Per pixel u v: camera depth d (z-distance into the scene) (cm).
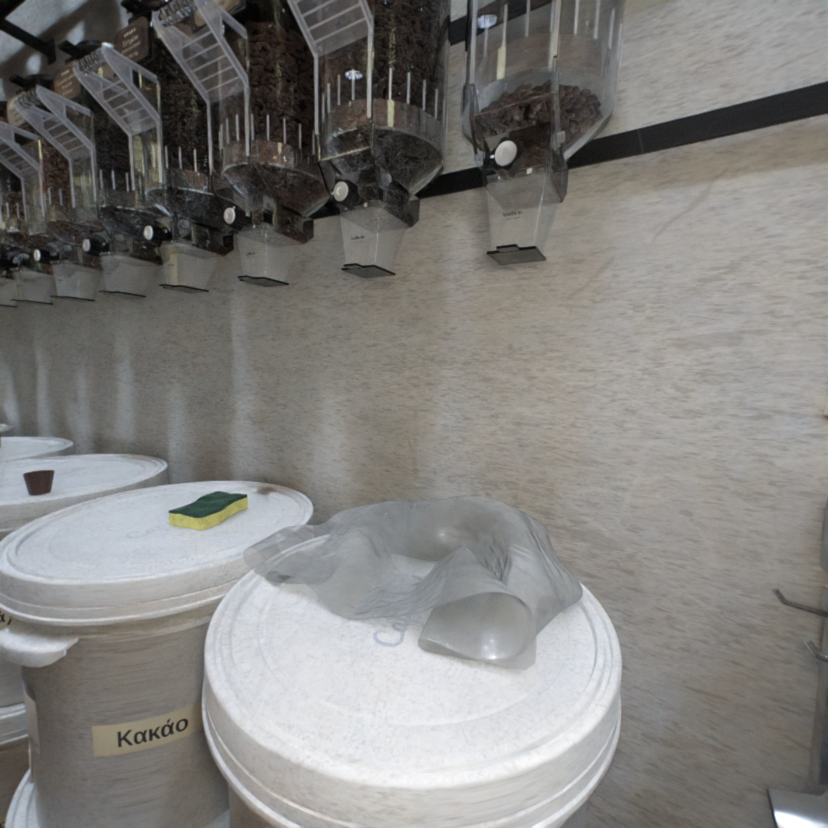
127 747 52.5
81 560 54.0
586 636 41.5
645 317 53.9
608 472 57.4
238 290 91.6
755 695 51.5
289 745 28.0
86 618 47.9
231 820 37.3
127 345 114.9
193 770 56.3
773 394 48.4
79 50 75.3
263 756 28.3
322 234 78.9
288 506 76.0
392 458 74.9
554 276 59.0
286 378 86.5
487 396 65.2
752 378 49.2
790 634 49.4
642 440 55.1
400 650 38.4
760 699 51.3
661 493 54.5
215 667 34.8
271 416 89.5
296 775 27.1
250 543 60.0
